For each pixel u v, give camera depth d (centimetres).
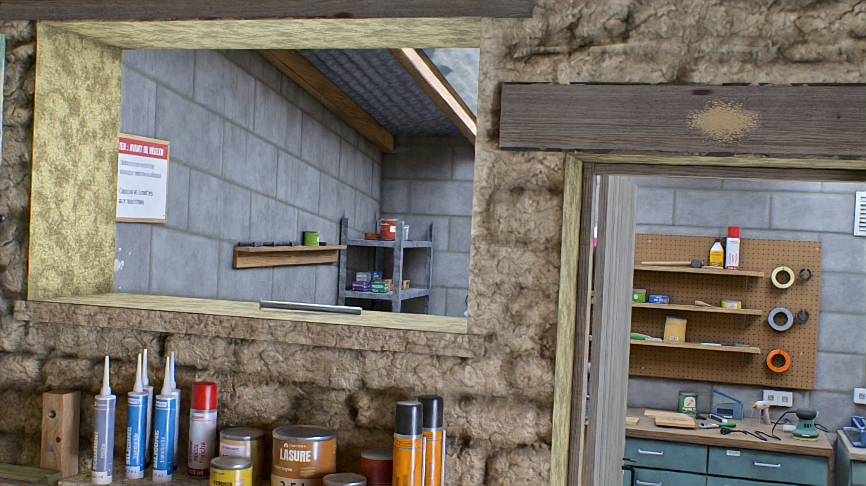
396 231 526.3
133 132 345.8
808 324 525.5
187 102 379.0
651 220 551.7
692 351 542.0
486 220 240.3
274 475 237.1
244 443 243.7
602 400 286.0
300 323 252.1
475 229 240.3
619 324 322.6
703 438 482.1
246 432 250.4
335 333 249.4
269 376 258.0
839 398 525.7
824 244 527.1
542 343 237.8
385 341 245.8
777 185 533.3
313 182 498.1
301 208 486.5
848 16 216.6
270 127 448.5
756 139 221.4
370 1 246.1
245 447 243.8
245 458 240.8
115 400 245.0
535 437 237.7
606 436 301.6
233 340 260.4
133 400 248.9
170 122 368.3
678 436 485.3
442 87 470.3
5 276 278.3
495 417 238.7
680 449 487.1
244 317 257.0
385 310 595.1
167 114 366.1
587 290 261.6
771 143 220.5
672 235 544.4
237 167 420.3
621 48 231.1
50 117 280.2
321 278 514.4
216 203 404.5
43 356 276.5
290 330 252.9
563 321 242.6
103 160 305.0
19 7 274.3
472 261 240.2
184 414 263.1
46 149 279.2
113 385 270.4
